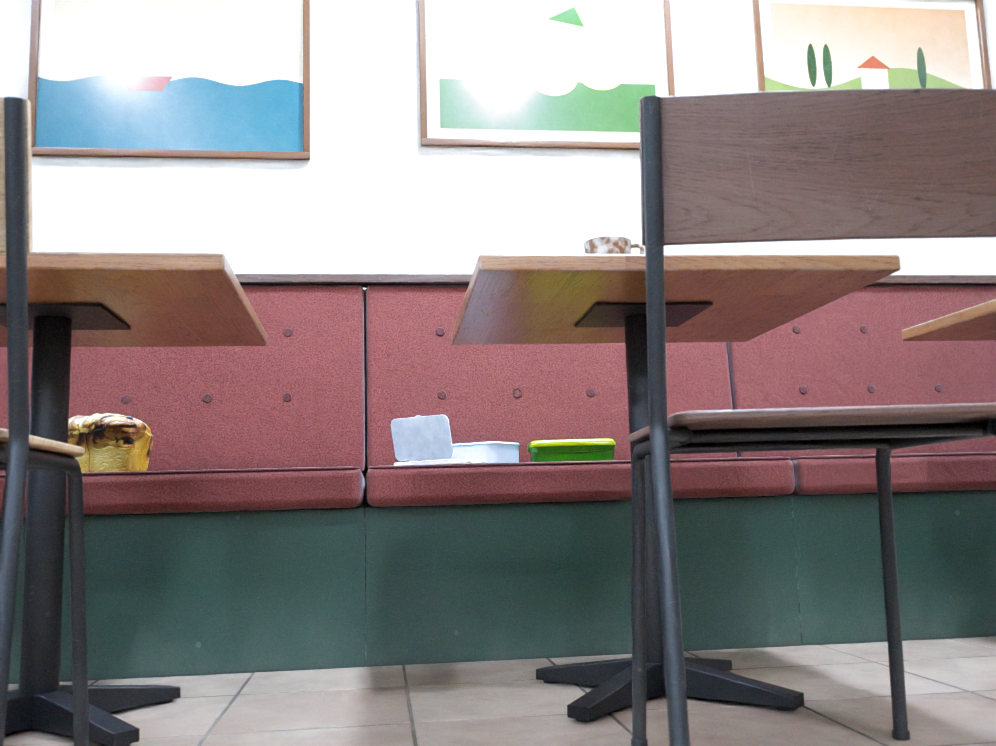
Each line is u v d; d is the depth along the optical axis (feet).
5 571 3.166
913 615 7.708
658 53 9.667
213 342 6.768
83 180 8.797
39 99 8.839
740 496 7.578
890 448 4.536
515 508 7.438
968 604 7.777
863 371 9.152
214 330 6.321
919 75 9.995
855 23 9.990
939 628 7.719
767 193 3.445
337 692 6.185
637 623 4.589
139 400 8.280
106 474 6.962
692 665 5.708
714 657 7.125
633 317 6.072
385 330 8.682
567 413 8.709
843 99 3.431
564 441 7.930
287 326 8.582
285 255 8.927
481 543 7.368
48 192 8.743
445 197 9.196
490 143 9.267
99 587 6.986
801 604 7.608
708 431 3.659
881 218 3.448
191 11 9.134
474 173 9.266
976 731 4.726
